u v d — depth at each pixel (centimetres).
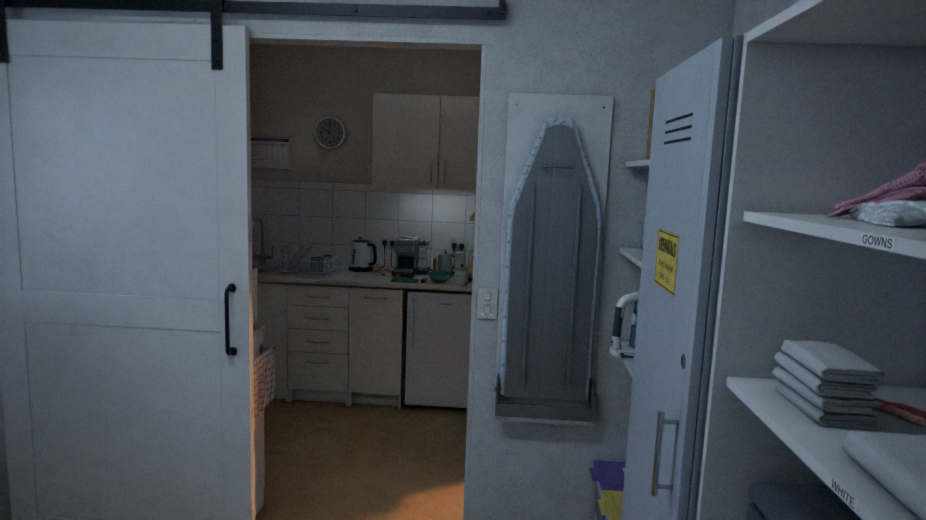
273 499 304.1
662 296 130.3
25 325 235.3
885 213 75.5
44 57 220.2
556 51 213.6
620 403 230.1
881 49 96.6
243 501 239.8
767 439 106.6
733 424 106.6
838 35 90.8
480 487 238.3
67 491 244.3
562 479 235.8
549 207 214.6
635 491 146.6
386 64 448.4
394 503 304.8
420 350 415.3
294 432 380.7
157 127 221.3
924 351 102.8
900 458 67.0
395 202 461.7
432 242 464.3
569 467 234.9
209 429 236.8
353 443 368.8
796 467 107.0
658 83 143.0
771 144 99.6
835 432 83.4
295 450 356.9
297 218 468.0
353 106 454.2
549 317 220.2
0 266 232.1
